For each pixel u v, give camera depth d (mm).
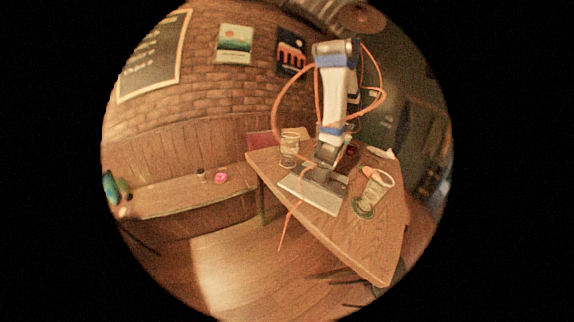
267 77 883
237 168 894
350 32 890
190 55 425
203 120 692
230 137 879
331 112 220
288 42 772
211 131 767
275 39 704
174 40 256
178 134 607
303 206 257
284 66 903
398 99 981
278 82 968
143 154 430
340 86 173
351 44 103
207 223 608
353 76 206
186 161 699
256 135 942
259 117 977
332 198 268
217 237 663
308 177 340
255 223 861
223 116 776
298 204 246
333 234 178
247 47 630
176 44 291
